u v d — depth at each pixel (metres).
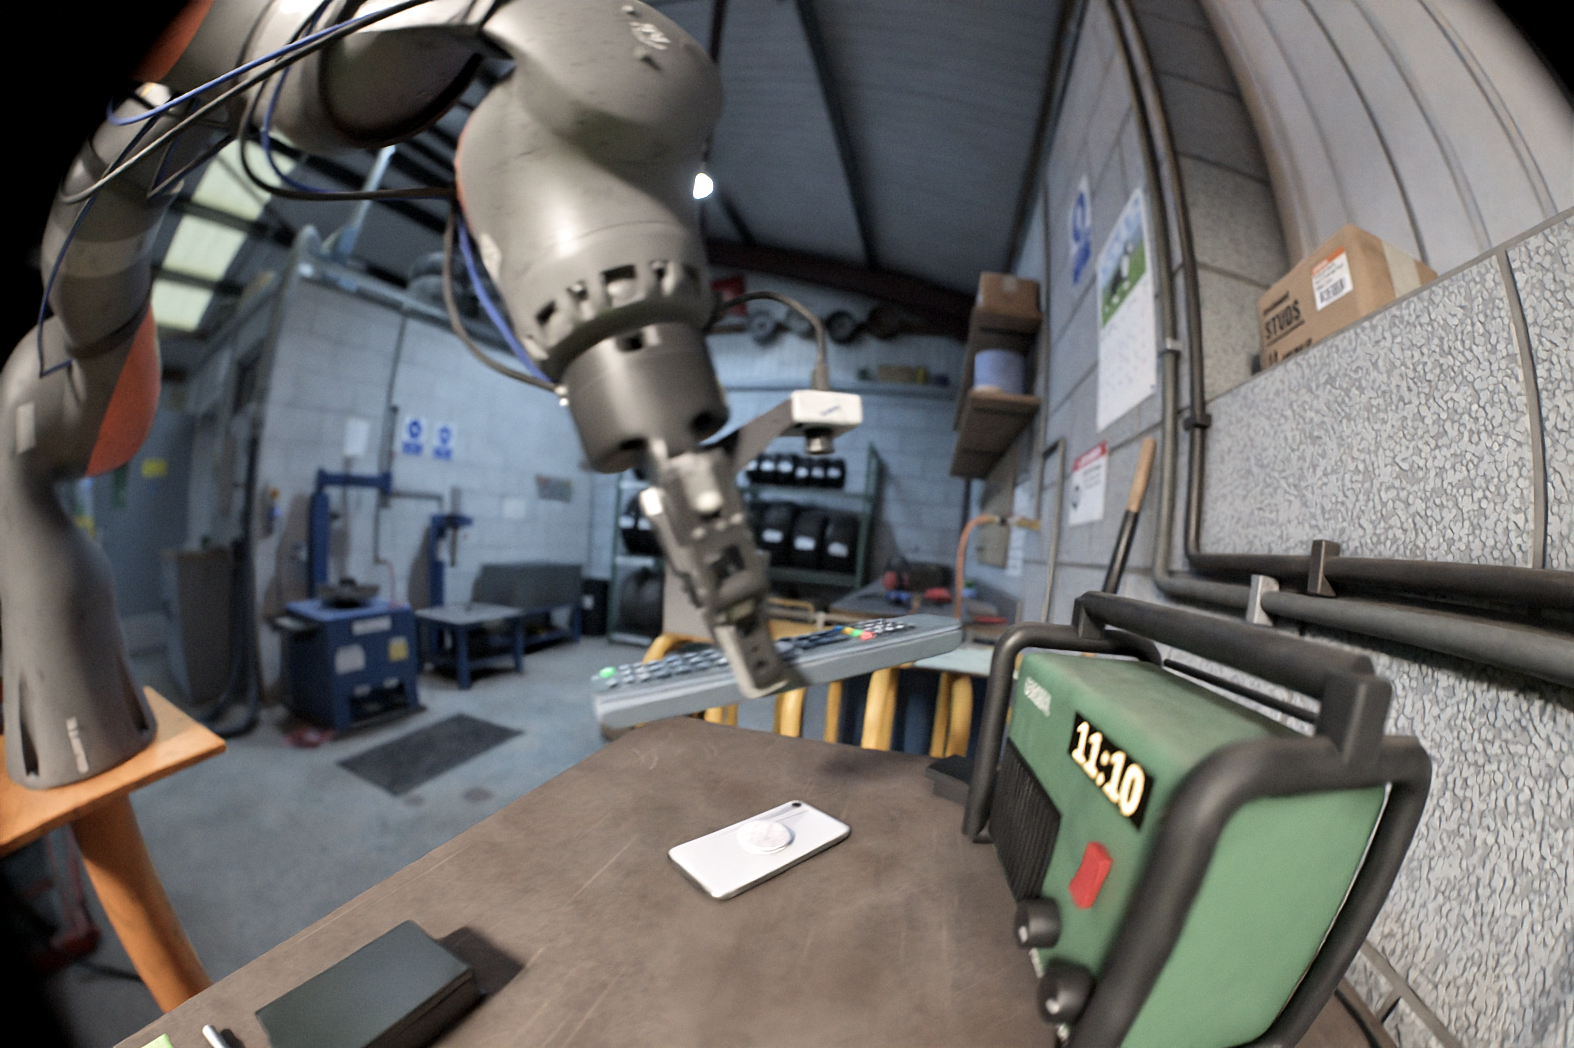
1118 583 0.693
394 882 0.220
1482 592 0.133
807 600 4.343
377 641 2.004
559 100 0.112
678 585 1.077
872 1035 0.198
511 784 1.835
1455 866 0.125
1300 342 0.337
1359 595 0.258
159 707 0.235
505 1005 0.170
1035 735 0.302
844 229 3.899
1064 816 0.238
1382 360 0.209
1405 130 0.152
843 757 0.550
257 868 0.790
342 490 2.223
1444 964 0.104
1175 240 0.522
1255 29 0.286
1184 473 0.566
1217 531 0.482
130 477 1.252
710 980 0.223
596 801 0.386
